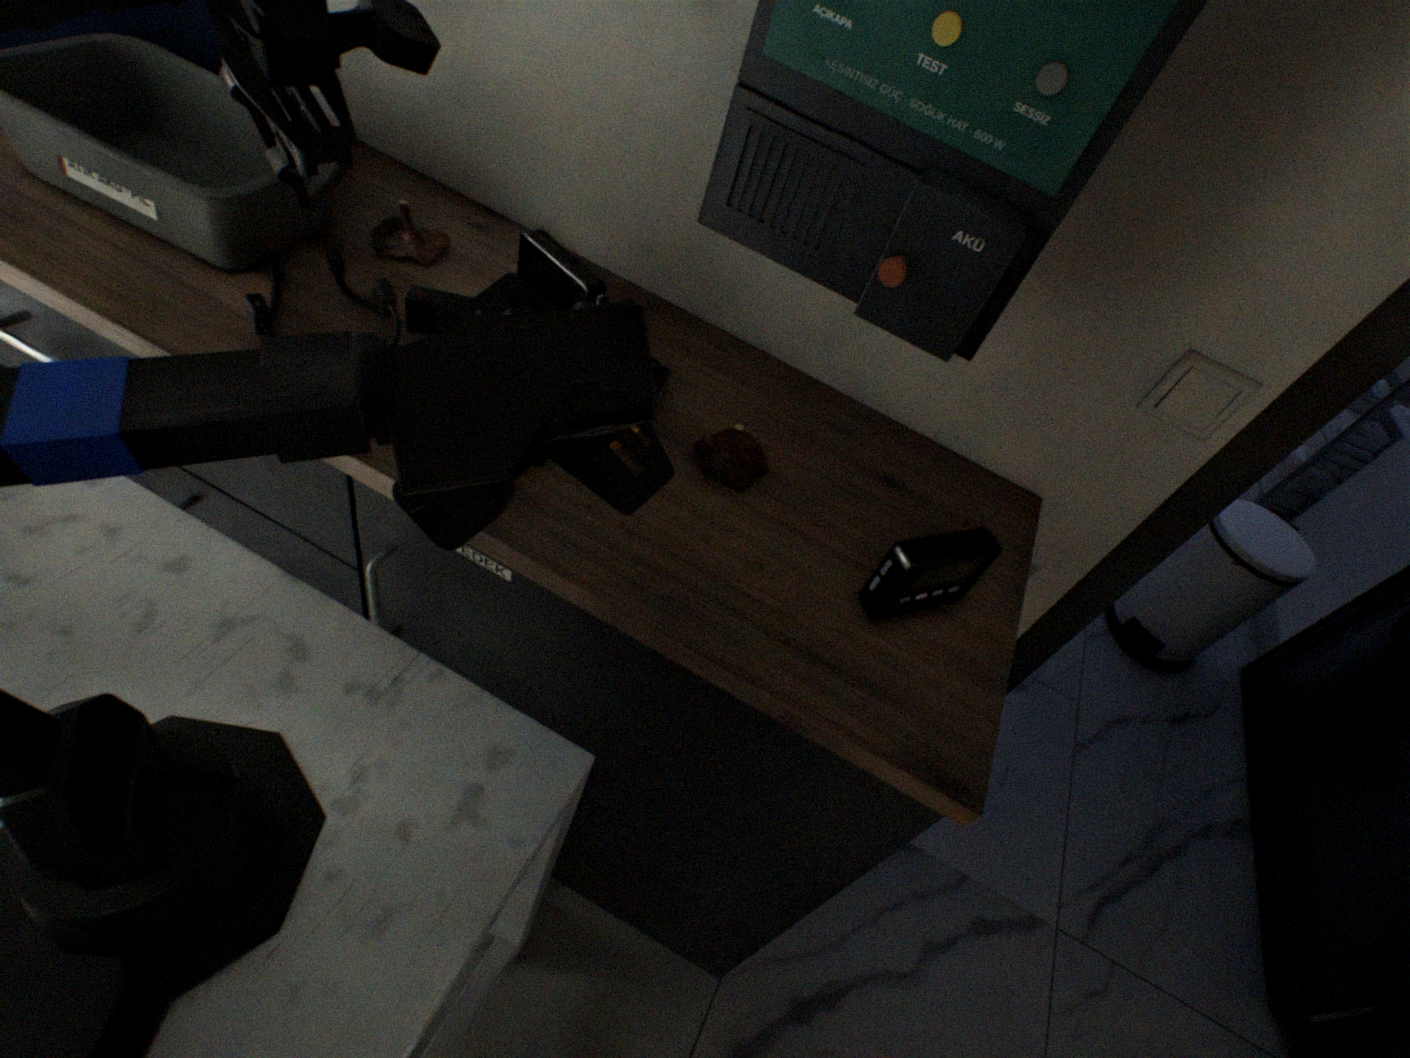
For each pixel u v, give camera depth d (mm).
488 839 645
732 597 712
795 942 1395
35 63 788
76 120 838
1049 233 582
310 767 642
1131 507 912
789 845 839
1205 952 1615
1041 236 585
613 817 991
